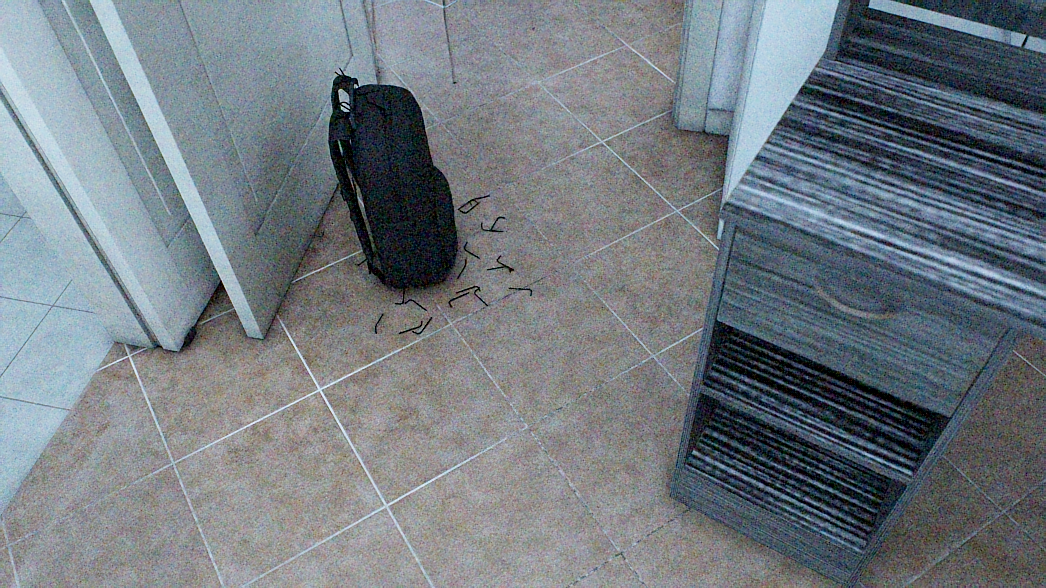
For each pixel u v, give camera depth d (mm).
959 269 954
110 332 1883
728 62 2126
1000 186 1035
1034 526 1556
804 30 1566
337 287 1991
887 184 1044
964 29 1497
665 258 2008
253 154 1745
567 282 1973
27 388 1841
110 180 1571
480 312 1926
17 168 1505
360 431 1740
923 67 1190
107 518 1639
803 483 1499
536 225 2094
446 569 1548
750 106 1716
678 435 1706
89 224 1582
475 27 2651
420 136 1778
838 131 1111
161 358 1879
